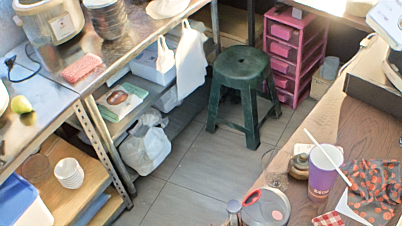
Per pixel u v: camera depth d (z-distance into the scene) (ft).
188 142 7.134
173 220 6.318
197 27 5.970
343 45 7.344
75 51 4.544
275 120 7.463
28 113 3.977
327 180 3.099
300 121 7.472
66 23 4.316
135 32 4.727
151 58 5.645
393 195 3.419
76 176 4.999
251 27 6.174
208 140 7.168
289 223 3.363
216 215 6.389
